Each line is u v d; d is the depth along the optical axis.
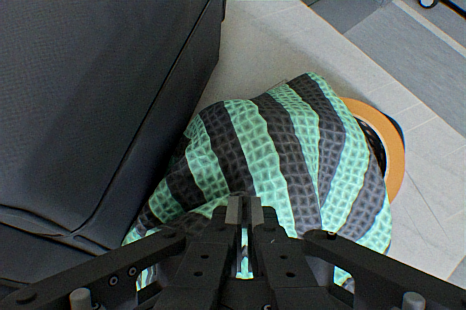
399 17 1.604
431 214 0.302
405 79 1.446
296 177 0.194
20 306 0.079
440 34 1.577
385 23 1.580
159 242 0.113
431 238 0.293
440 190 0.313
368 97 0.351
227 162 0.209
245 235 0.165
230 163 0.208
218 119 0.218
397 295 0.088
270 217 0.147
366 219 0.224
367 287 0.096
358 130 0.222
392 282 0.089
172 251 0.112
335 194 0.226
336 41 0.381
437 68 1.487
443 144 0.334
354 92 0.352
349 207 0.224
